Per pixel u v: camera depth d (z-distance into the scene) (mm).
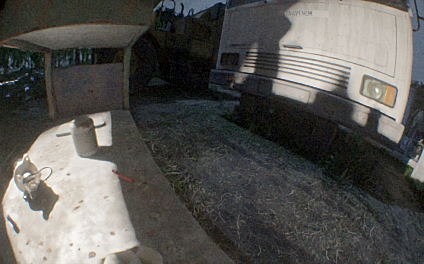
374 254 260
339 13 638
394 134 504
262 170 942
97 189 256
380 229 381
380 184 807
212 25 3177
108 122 609
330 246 396
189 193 669
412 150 1195
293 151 1287
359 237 391
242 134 1493
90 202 217
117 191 274
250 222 552
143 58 2475
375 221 450
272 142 1416
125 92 771
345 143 1831
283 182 840
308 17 856
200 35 3124
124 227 200
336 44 760
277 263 366
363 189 764
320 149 1198
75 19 169
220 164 946
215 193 698
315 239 448
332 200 682
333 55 811
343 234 439
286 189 778
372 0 361
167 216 254
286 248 425
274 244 447
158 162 849
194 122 1610
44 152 272
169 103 2278
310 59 961
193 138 1239
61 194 192
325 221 538
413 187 612
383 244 282
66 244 108
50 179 205
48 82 394
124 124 620
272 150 1247
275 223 550
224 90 5300
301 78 1075
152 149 970
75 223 156
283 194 736
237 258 391
